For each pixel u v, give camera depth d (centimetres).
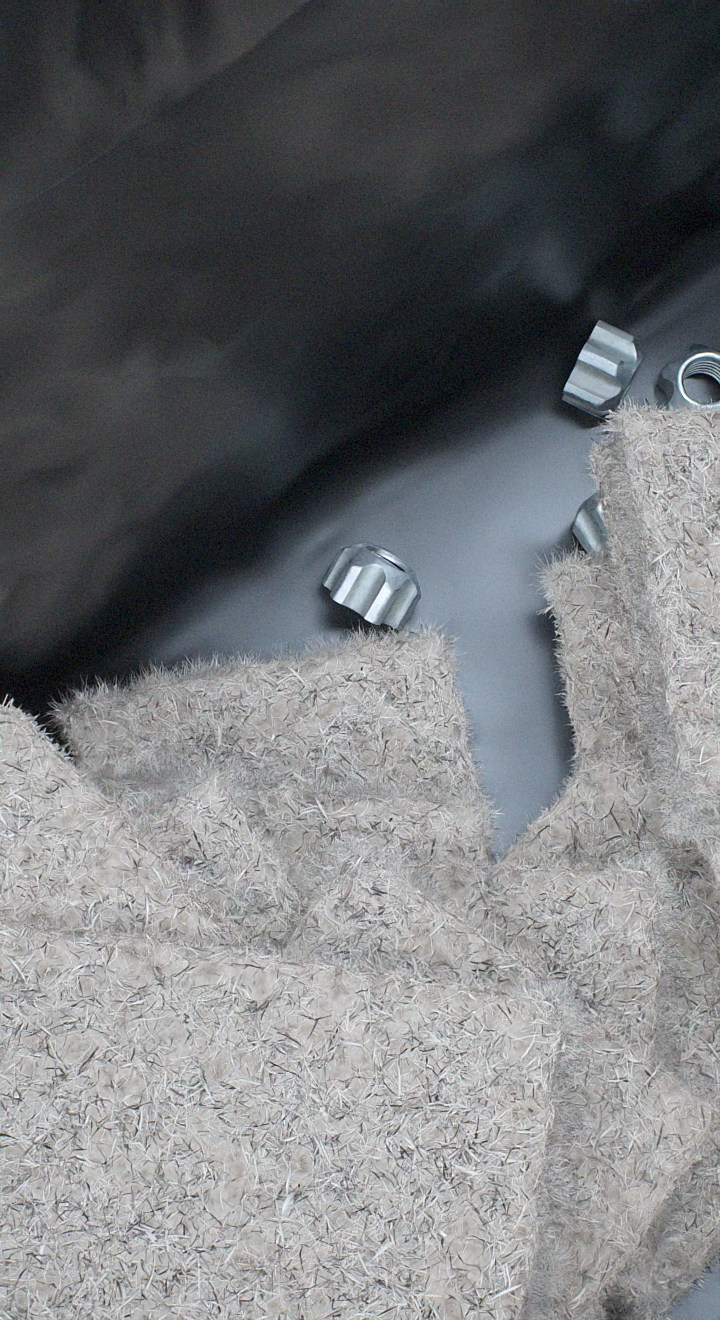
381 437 56.5
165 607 55.9
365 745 54.7
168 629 56.2
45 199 36.9
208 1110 44.2
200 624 56.3
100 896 45.8
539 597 57.1
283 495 55.2
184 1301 43.7
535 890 50.1
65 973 44.8
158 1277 43.8
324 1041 44.3
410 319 50.9
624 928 49.7
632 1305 48.8
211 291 43.8
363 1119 43.9
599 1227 45.8
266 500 53.9
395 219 45.5
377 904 47.0
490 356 56.3
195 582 56.0
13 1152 44.3
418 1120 43.8
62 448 44.9
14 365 40.9
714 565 50.7
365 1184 43.7
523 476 57.6
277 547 56.6
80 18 32.7
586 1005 49.6
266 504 54.1
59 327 41.1
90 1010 44.7
